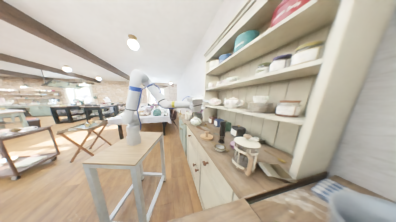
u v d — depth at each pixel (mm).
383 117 294
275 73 402
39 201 847
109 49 2100
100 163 491
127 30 1515
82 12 1200
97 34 1611
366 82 317
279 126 562
